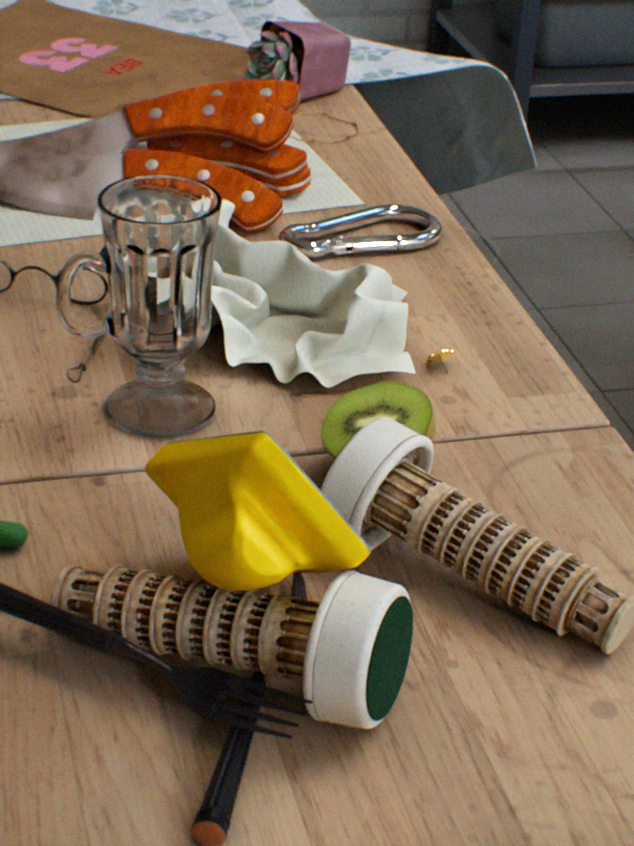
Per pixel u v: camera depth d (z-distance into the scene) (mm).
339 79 1342
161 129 1142
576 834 648
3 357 951
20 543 786
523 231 3310
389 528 784
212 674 692
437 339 995
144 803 651
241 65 1388
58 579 721
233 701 706
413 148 1565
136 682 713
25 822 639
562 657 742
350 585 675
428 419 834
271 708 703
